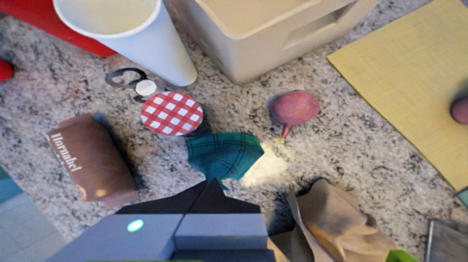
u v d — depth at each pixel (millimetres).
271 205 239
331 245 157
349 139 242
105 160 195
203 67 242
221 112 241
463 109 224
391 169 242
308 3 123
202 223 56
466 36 243
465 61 243
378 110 240
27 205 1117
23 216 1115
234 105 241
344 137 242
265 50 162
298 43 186
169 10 233
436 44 242
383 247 204
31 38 240
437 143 240
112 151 210
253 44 139
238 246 52
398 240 240
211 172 119
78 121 211
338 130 242
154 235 50
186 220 58
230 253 51
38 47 240
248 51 147
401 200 241
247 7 236
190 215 60
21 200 1117
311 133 242
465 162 240
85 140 188
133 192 207
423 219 241
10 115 238
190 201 74
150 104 141
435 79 242
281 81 243
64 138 178
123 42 115
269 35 137
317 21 237
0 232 1112
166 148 239
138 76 241
